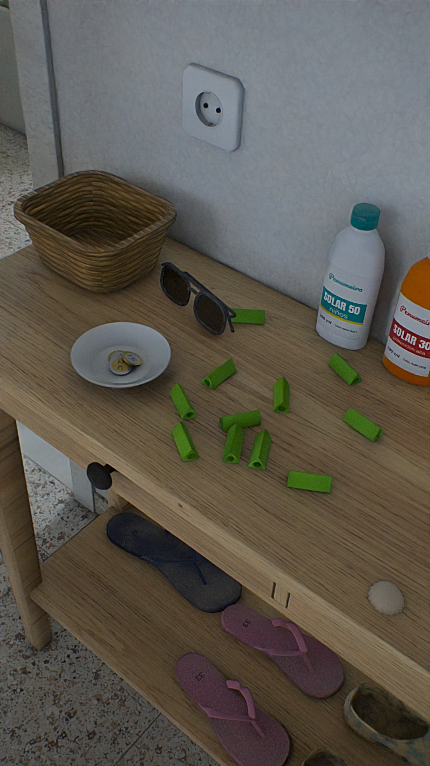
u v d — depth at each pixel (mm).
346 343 861
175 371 827
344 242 786
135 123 965
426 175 740
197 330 882
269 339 876
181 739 1315
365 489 716
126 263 898
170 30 851
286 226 890
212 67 840
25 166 2839
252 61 802
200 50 839
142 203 963
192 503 694
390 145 748
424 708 678
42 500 1685
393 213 786
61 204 975
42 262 971
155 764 1283
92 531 1389
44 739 1305
